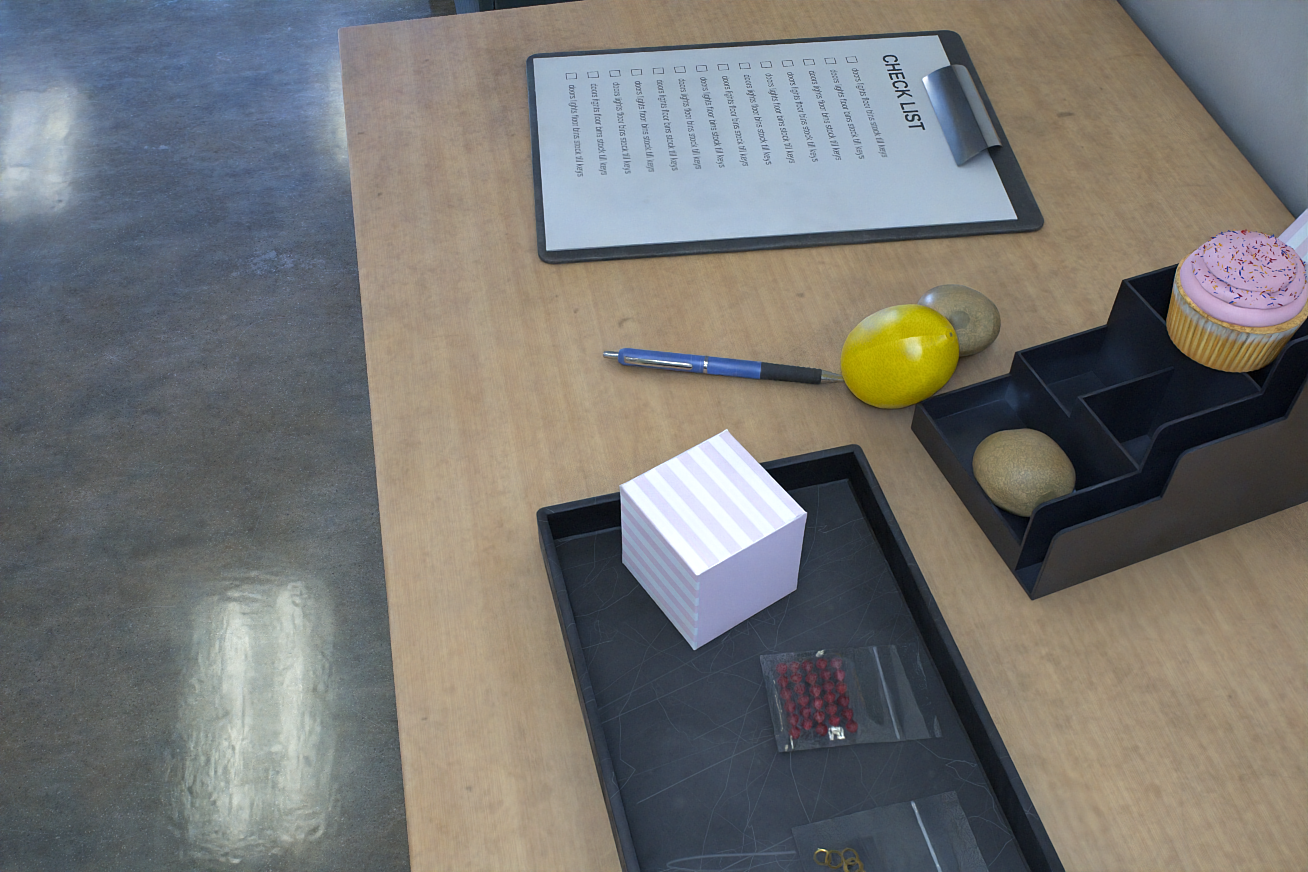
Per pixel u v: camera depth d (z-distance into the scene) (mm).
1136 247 811
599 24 978
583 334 762
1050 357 712
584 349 754
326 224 2156
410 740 591
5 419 1875
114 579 1692
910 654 616
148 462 1822
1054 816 567
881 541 652
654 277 794
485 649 622
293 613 1658
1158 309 718
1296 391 623
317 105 2374
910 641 620
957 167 857
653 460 699
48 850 1453
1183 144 880
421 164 867
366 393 1907
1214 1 900
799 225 819
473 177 858
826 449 668
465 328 765
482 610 637
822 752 583
